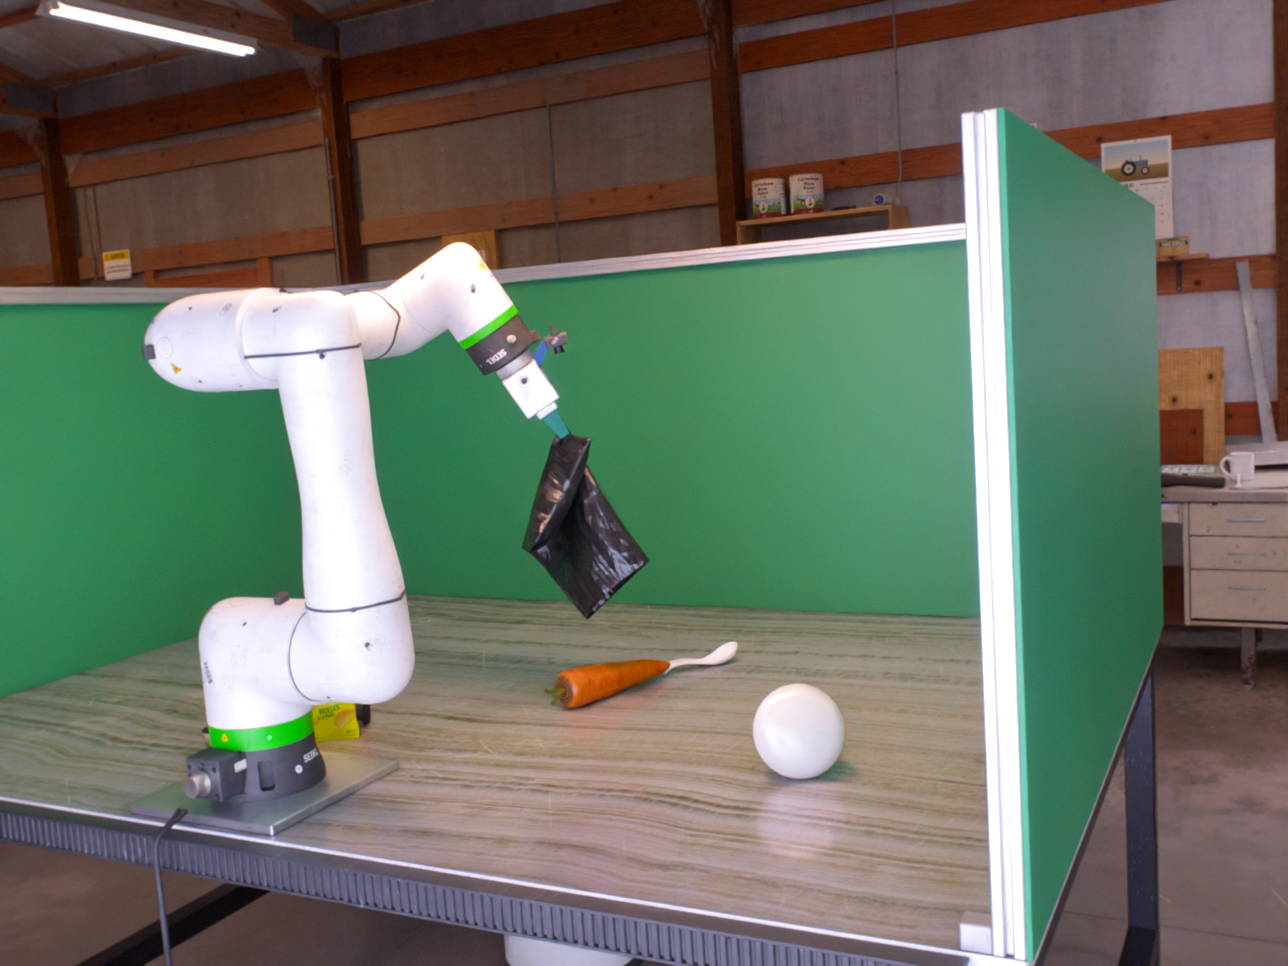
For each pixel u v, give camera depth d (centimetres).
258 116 754.3
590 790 163.4
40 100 826.3
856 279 244.5
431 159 710.5
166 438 265.9
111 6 582.8
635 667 208.2
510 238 693.3
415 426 296.7
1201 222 533.9
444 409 292.3
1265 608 429.5
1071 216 135.5
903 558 247.7
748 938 121.7
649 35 630.8
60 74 824.2
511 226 687.3
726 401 260.2
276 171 763.7
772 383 255.1
